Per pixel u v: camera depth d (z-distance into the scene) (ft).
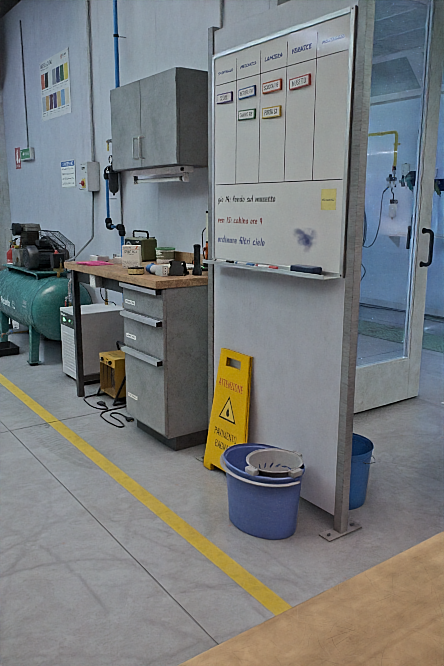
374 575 2.133
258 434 8.846
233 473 7.560
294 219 7.616
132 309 10.454
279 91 7.563
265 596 6.424
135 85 11.345
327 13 6.818
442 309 22.733
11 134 20.533
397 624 1.884
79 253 15.515
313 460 7.916
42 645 5.699
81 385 13.046
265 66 7.722
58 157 17.287
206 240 10.811
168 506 8.341
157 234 13.115
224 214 8.831
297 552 7.244
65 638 5.793
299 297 7.764
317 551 7.267
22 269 16.256
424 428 11.305
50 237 16.791
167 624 5.991
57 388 13.690
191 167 10.880
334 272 7.135
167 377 9.839
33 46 17.867
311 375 7.753
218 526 7.825
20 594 6.445
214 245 9.122
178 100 10.287
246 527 7.630
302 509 8.271
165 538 7.539
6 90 20.415
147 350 10.173
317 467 7.868
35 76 18.025
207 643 5.733
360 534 7.647
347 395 7.237
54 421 11.607
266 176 7.960
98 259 12.384
